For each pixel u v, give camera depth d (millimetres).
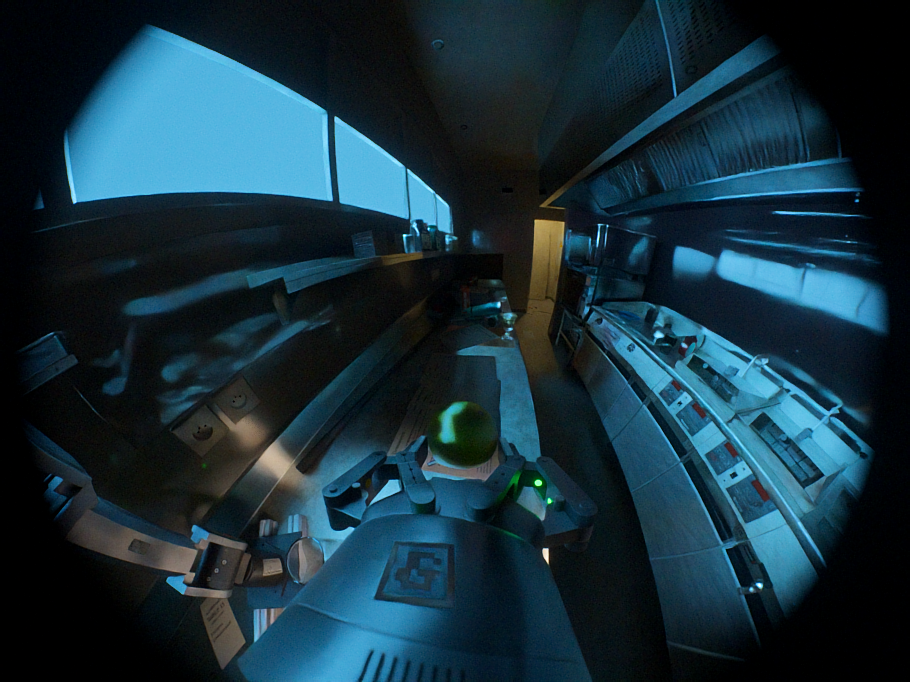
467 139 1525
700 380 362
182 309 115
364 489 76
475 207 2869
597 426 1171
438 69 510
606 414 1024
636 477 566
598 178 1168
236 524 122
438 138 1181
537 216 2683
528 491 286
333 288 506
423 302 1277
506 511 55
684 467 319
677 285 847
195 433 120
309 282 255
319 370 470
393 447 404
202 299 149
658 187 619
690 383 404
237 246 198
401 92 499
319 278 276
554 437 1180
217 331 185
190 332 132
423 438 144
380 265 467
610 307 1310
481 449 121
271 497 222
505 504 60
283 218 285
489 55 380
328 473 319
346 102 307
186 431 101
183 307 116
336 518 52
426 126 898
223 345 198
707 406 288
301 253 366
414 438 430
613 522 524
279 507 210
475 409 145
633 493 536
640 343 763
